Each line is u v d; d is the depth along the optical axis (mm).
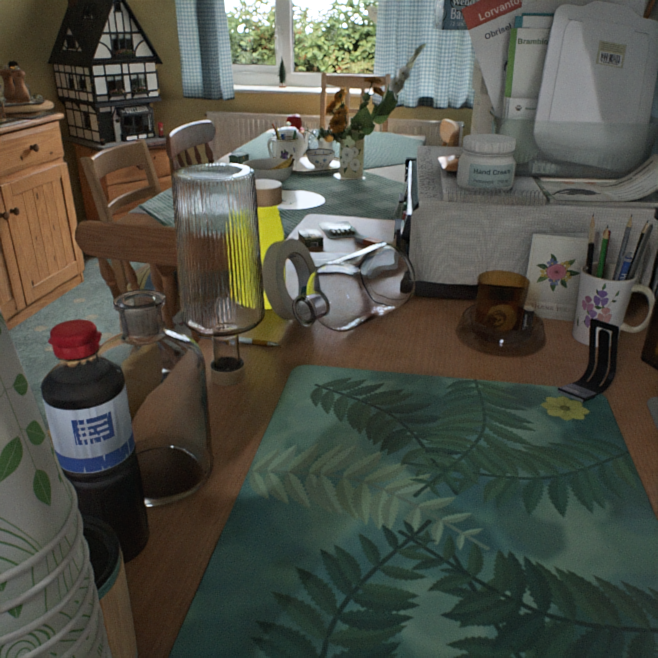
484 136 1000
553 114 1092
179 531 593
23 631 272
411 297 1082
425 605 514
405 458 682
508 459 682
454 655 474
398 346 924
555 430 730
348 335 953
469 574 542
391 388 808
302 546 569
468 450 696
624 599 521
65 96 3712
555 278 983
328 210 2058
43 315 3117
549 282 988
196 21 3844
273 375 847
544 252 971
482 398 789
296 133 2502
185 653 473
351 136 2274
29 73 3550
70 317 3100
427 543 574
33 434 264
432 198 997
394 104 2364
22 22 3455
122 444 512
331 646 480
